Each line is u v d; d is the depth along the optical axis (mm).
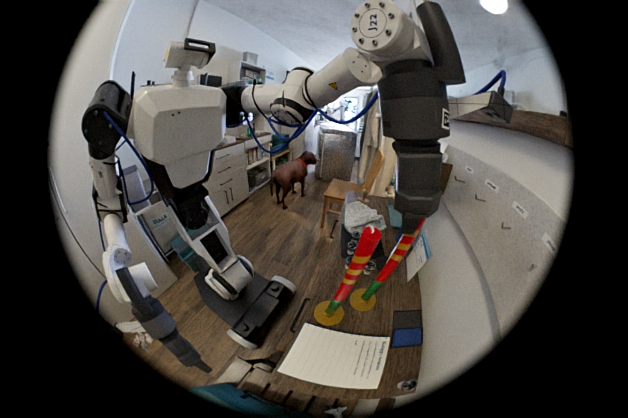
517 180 78
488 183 155
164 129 205
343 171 2696
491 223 120
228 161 1565
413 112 118
